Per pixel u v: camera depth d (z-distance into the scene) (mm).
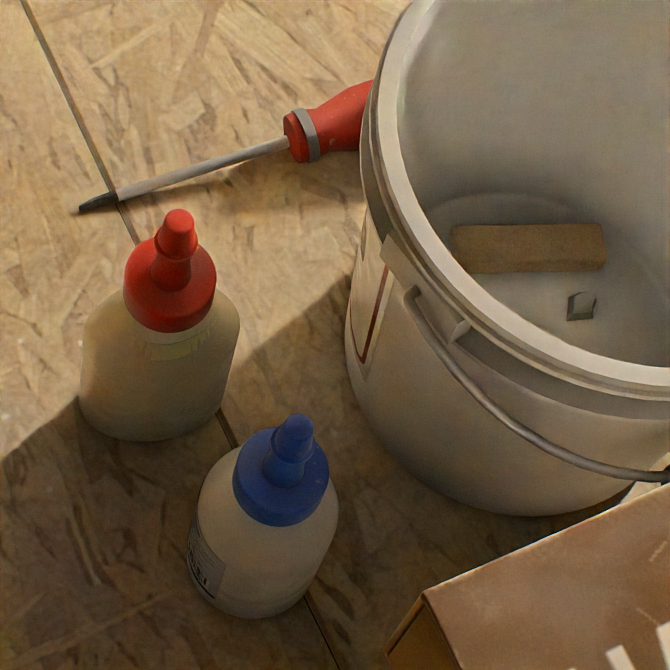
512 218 823
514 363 614
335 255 808
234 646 726
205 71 838
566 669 465
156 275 646
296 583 695
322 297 798
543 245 806
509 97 755
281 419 771
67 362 767
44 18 837
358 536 754
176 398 715
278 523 648
